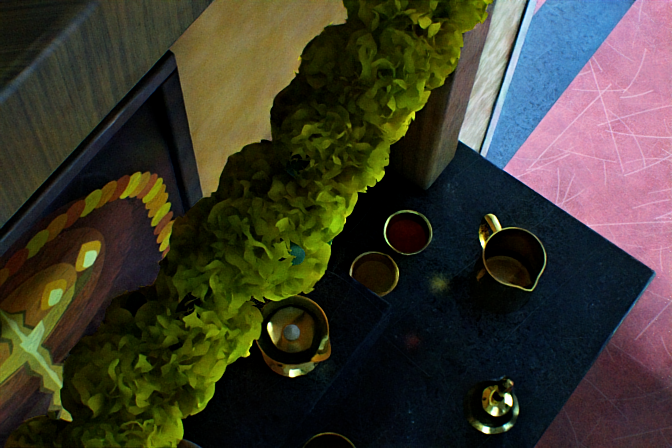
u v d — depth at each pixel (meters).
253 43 0.820
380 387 1.313
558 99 2.508
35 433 0.603
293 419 1.228
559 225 1.385
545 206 1.393
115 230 0.727
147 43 0.490
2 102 0.423
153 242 0.799
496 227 1.287
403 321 1.340
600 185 2.441
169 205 0.781
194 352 0.610
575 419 2.269
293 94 0.656
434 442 1.293
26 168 0.468
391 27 0.615
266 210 0.625
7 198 0.470
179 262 0.626
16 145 0.450
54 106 0.456
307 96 0.649
